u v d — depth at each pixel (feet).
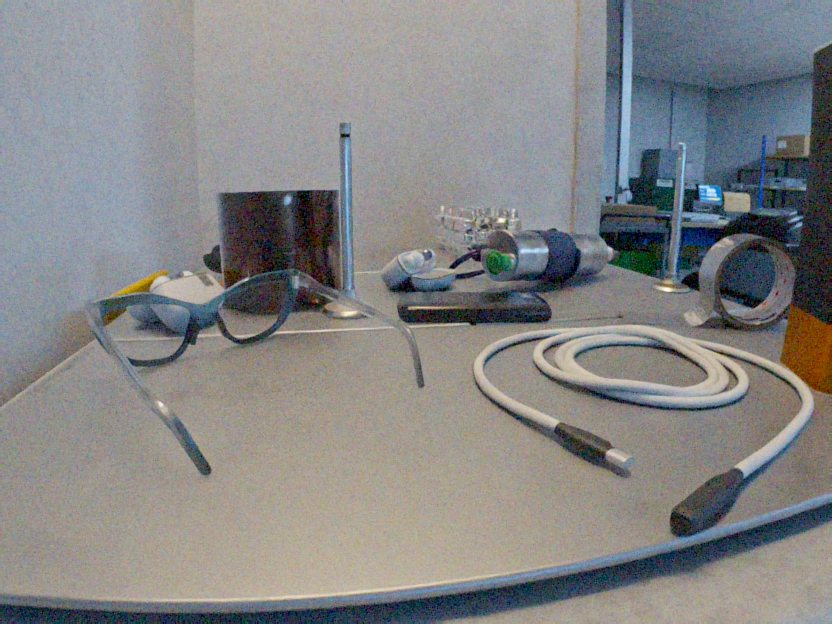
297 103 2.748
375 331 1.133
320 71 2.723
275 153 2.798
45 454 0.560
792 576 0.401
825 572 0.397
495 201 3.084
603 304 1.390
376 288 1.612
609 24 13.645
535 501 0.506
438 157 2.959
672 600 0.398
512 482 0.543
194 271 2.670
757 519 0.447
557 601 0.412
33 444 0.581
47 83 1.131
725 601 0.386
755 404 0.711
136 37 1.734
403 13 2.711
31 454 0.556
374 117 2.839
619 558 0.419
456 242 2.258
